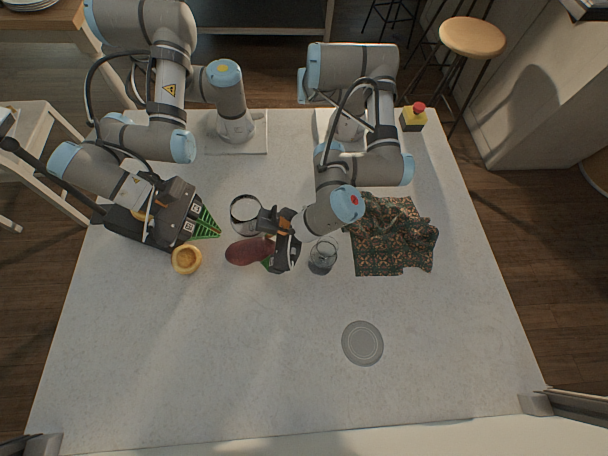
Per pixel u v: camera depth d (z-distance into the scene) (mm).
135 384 544
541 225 1583
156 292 625
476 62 1819
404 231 696
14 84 1902
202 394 541
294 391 551
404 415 541
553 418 509
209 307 616
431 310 635
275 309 620
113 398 532
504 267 1455
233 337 590
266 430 520
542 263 1476
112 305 608
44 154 1648
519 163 1697
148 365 559
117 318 597
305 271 663
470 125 1888
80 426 510
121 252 664
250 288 639
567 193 1696
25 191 1529
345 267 673
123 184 441
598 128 1444
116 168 442
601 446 378
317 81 486
